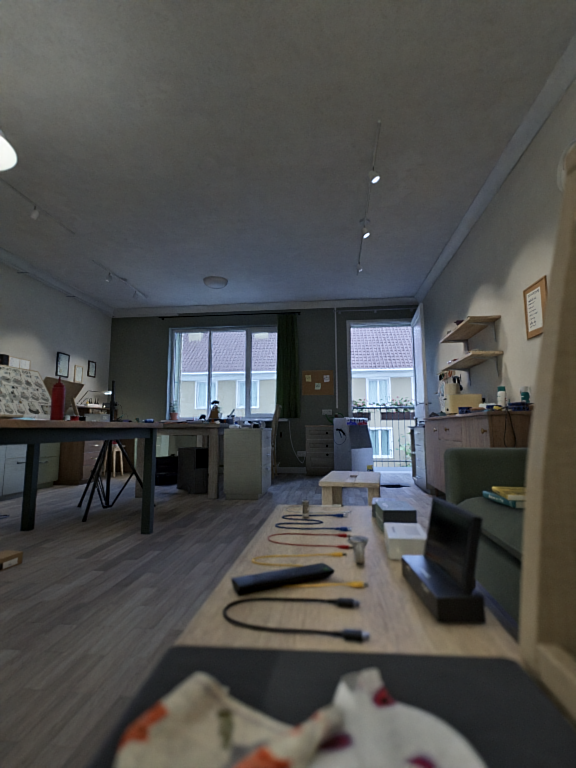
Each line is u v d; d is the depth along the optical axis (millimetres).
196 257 4830
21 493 4179
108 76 2344
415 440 4710
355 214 3871
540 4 1955
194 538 2572
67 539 2561
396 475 5918
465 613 577
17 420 1543
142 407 6679
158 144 2907
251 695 364
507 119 2684
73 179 3310
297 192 3506
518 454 1702
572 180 480
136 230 4166
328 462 5893
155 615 1514
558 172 2383
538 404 456
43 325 5306
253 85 2410
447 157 3059
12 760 854
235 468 3995
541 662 394
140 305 6701
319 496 4130
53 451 4891
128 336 6869
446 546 669
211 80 2374
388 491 4436
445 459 1804
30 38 2114
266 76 2348
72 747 889
